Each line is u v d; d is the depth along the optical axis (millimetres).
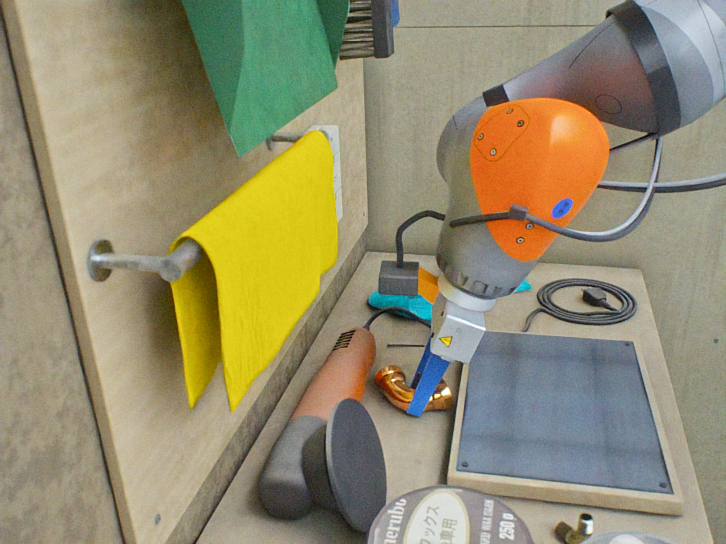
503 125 656
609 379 844
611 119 737
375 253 1271
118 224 489
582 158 644
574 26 1052
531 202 654
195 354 530
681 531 660
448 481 707
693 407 1265
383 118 1177
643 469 701
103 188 469
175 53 549
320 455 645
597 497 679
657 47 653
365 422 705
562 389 828
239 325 520
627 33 667
